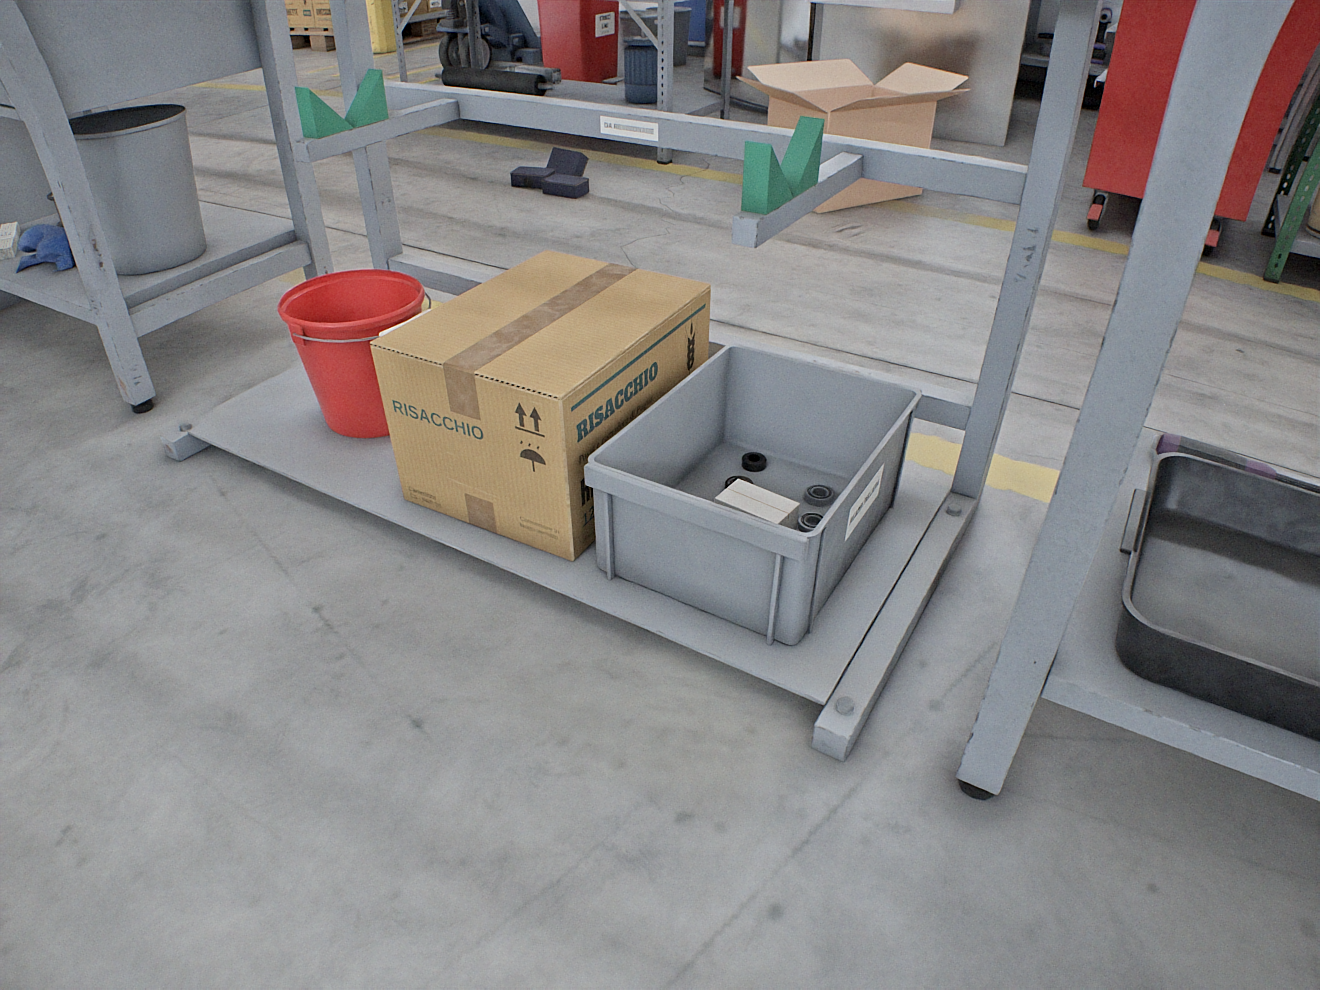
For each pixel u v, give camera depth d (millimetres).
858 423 1236
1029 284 1072
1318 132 3126
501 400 1035
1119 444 628
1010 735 827
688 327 1235
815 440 1289
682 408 1201
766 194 885
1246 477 911
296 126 1620
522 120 1339
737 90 3601
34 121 1223
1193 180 513
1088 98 3838
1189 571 883
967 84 3082
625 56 2946
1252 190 2101
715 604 1040
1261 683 695
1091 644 803
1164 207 531
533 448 1053
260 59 1547
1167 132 507
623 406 1129
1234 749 708
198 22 1416
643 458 1145
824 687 963
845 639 1024
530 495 1104
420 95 1414
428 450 1157
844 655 1003
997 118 3109
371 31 4901
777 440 1325
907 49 3090
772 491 1263
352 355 1279
